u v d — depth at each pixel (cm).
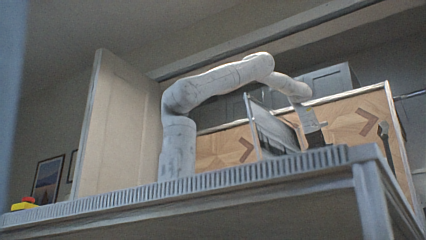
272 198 83.6
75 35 287.2
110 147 212.6
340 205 103.6
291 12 231.4
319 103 201.4
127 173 217.4
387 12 208.2
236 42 235.0
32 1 257.6
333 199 98.8
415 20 272.9
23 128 338.7
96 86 215.3
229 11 260.5
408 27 279.2
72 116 307.0
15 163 322.6
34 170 304.1
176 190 92.4
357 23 215.7
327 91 259.7
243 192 88.3
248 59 145.2
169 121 108.9
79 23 275.9
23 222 116.5
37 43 295.2
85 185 191.2
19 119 348.7
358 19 212.9
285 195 82.3
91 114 207.0
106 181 203.8
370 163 76.2
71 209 108.1
